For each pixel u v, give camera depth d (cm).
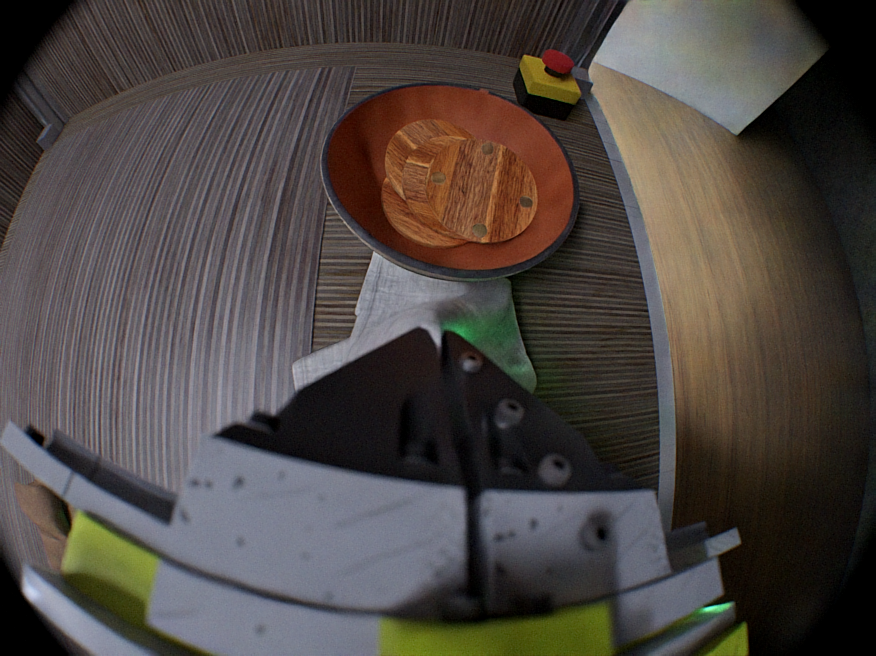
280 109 30.8
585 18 27.6
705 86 147.2
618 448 27.0
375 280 27.3
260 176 28.4
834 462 121.5
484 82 36.0
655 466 27.0
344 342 25.0
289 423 5.1
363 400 6.3
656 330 30.8
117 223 25.1
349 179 23.9
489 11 30.9
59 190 24.5
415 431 6.4
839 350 150.5
